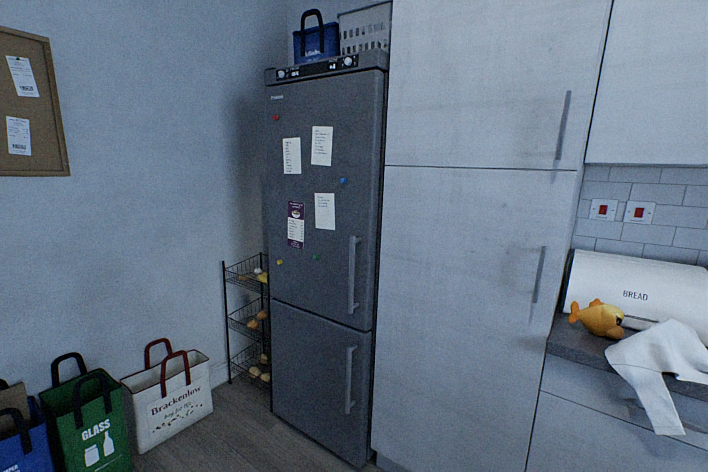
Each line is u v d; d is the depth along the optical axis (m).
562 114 0.874
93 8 1.335
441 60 1.031
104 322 1.536
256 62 1.974
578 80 0.843
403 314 1.264
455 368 1.173
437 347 1.202
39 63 1.229
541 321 0.985
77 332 1.458
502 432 1.110
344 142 1.247
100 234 1.471
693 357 0.815
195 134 1.744
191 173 1.759
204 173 1.817
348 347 1.326
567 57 0.849
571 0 0.826
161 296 1.730
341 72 1.212
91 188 1.419
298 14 2.048
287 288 1.574
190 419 1.764
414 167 1.141
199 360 1.883
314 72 1.279
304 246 1.462
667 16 0.907
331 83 1.238
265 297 2.316
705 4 0.864
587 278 1.122
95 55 1.363
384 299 1.304
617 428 0.916
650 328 0.839
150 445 1.610
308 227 1.428
